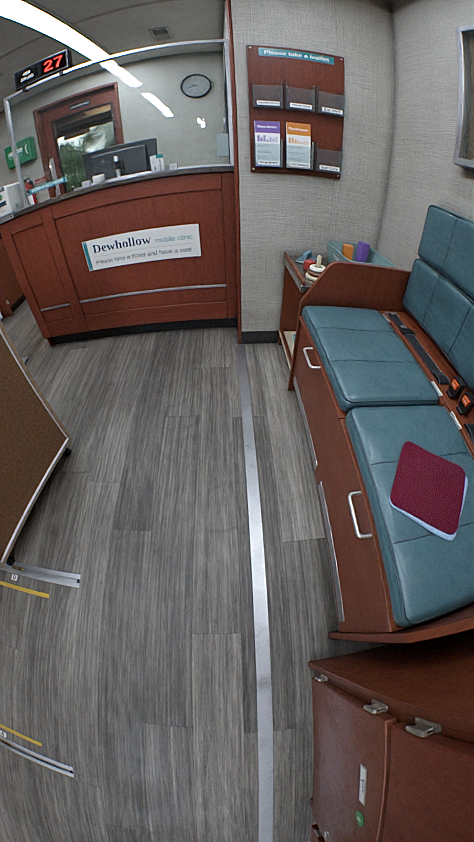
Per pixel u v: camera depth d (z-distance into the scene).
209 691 0.585
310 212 1.026
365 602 0.512
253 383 1.390
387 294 0.934
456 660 0.255
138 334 1.736
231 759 0.421
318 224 1.067
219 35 0.705
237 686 0.594
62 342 1.751
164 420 1.261
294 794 0.303
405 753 0.118
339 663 0.526
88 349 1.672
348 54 0.388
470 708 0.103
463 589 0.346
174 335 1.699
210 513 0.975
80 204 1.040
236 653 0.665
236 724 0.508
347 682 0.359
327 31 0.306
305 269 1.062
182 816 0.245
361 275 0.885
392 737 0.155
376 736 0.184
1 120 1.085
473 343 0.593
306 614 0.731
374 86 0.494
